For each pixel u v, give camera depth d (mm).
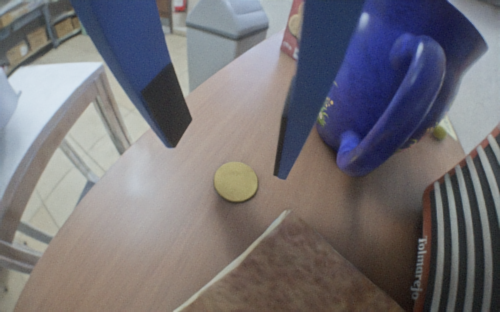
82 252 68
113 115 375
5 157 134
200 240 88
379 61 68
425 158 157
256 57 211
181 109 78
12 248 108
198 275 77
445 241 64
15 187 133
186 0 1794
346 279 55
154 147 116
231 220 97
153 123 66
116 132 403
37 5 1120
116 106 380
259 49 228
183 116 80
